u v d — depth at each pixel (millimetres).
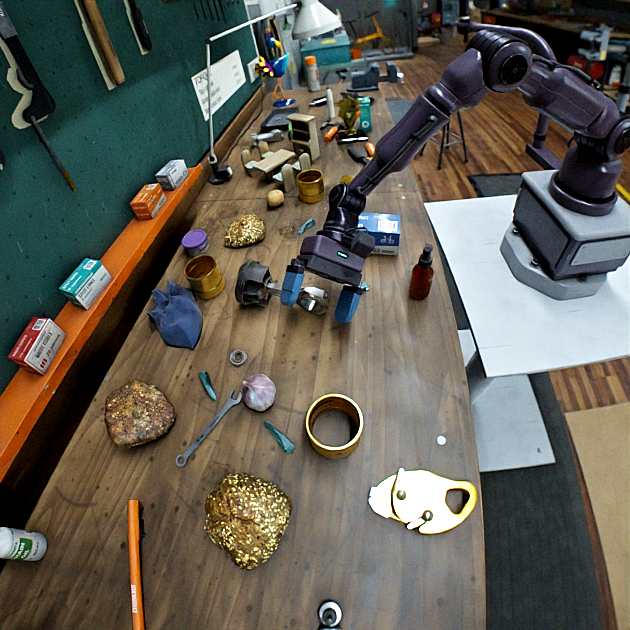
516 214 556
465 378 364
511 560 482
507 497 633
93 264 516
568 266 399
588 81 279
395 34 5672
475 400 895
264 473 342
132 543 269
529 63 269
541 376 892
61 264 518
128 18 695
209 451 383
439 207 748
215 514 290
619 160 329
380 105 1286
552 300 442
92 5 533
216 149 1163
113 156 661
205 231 844
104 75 629
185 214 936
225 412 426
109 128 649
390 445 329
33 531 296
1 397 366
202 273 688
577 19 2581
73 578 244
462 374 371
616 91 2050
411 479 273
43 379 385
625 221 334
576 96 285
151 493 342
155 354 551
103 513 321
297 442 368
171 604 218
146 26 722
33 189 470
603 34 923
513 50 263
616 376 738
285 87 2587
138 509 309
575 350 356
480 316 480
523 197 519
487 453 765
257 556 244
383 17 5721
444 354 405
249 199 921
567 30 2339
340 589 208
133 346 577
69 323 474
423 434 326
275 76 1512
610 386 726
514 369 382
